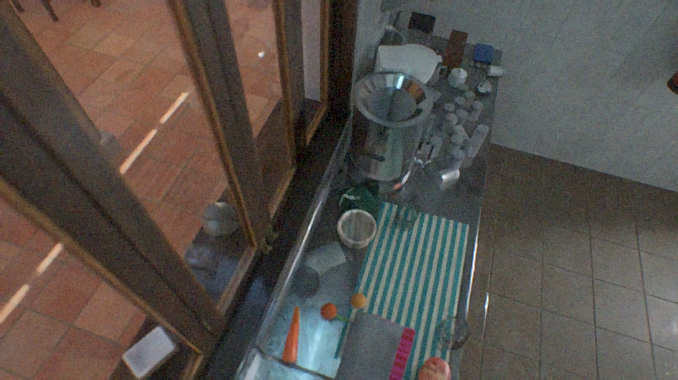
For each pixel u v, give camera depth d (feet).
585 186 9.068
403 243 4.718
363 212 4.643
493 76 6.605
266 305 4.075
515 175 9.154
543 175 9.197
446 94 6.293
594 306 7.432
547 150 9.333
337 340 4.055
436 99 6.051
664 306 7.497
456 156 5.204
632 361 6.892
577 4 6.656
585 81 7.687
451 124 5.634
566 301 7.464
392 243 4.712
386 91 4.451
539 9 6.909
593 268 7.883
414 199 5.104
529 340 7.015
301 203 4.758
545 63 7.653
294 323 4.047
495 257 7.921
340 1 4.263
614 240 8.278
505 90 8.407
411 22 6.641
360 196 4.942
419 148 5.577
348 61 4.913
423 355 4.000
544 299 7.466
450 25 7.652
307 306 4.242
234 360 3.721
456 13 7.429
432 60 5.082
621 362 6.874
